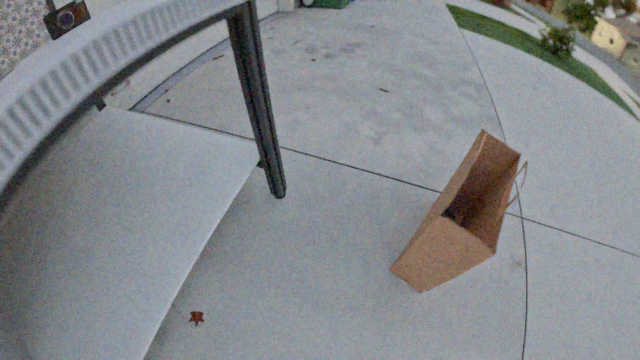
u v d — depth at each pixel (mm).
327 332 604
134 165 719
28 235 497
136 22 170
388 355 549
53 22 295
